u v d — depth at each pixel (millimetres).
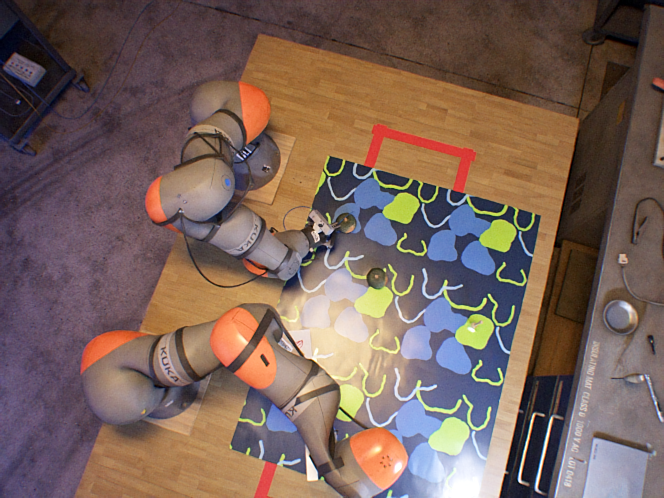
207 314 1730
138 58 2840
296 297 1741
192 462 1612
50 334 2457
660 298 1595
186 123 2735
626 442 1488
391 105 1922
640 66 1805
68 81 2621
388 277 1756
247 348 1067
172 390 1501
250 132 1426
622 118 2085
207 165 1163
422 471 1599
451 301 1734
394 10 2905
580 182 2363
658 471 1467
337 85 1945
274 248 1415
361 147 1880
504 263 1765
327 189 1838
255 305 1174
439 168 1857
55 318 2477
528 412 1915
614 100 2239
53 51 2443
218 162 1182
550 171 1851
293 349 1693
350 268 1765
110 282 2520
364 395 1659
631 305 1562
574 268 2334
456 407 1647
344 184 1843
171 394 1506
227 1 2930
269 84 1949
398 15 2897
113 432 1636
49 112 2760
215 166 1165
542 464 1573
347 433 1630
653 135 1736
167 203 1152
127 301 2495
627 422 1502
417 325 1714
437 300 1735
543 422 1749
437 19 2888
